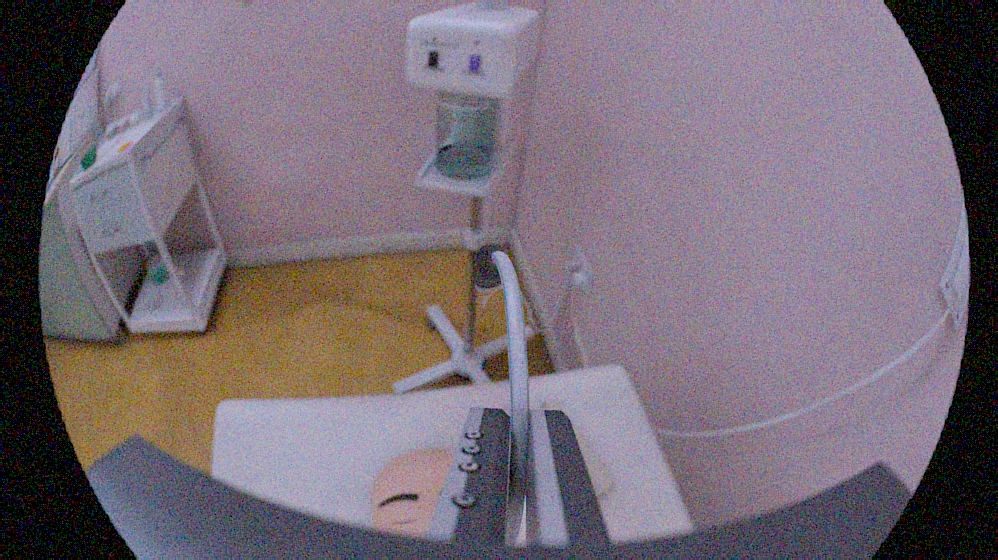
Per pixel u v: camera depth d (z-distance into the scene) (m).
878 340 0.283
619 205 0.880
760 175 0.468
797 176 0.400
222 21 0.847
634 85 0.746
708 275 0.607
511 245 1.786
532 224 1.516
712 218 0.585
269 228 1.469
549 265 1.372
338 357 1.290
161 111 0.870
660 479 0.475
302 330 1.348
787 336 0.440
